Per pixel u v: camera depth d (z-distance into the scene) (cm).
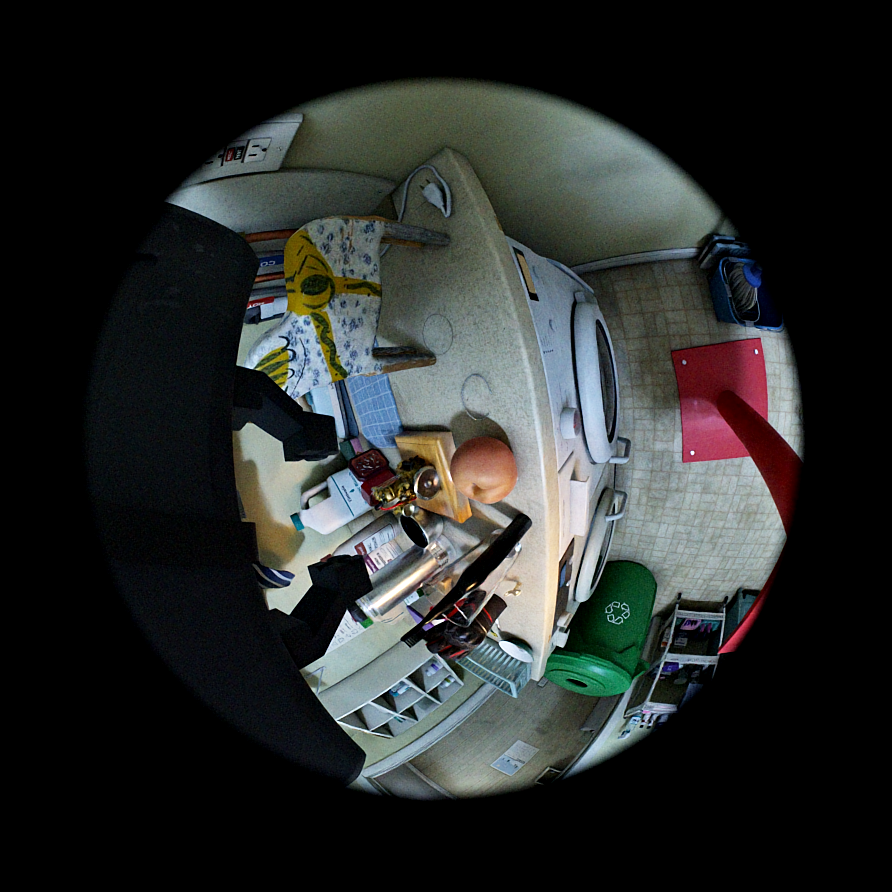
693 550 69.2
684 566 73.7
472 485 26.7
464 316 26.5
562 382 36.3
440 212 21.4
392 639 86.1
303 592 62.7
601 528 59.0
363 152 13.5
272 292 35.5
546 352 31.7
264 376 6.3
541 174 20.8
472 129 11.6
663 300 55.9
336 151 11.8
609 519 59.0
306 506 56.0
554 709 114.2
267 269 30.4
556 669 70.0
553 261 43.8
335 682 63.5
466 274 23.7
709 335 45.7
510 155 16.8
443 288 26.7
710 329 44.3
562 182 22.1
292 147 8.2
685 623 58.8
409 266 28.7
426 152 15.9
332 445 8.6
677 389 65.2
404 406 42.1
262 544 55.4
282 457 61.3
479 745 93.1
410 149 14.8
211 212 9.9
